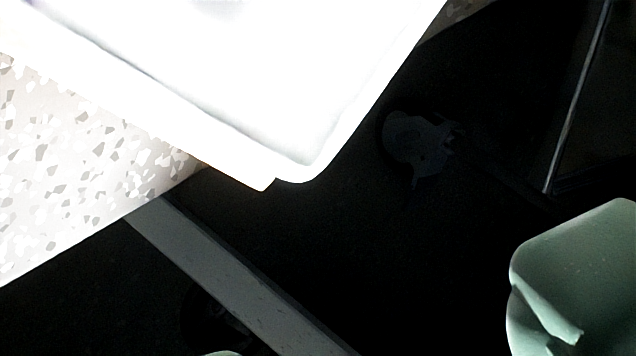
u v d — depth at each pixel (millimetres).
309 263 2071
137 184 377
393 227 2156
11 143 345
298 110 333
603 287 162
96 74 299
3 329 1759
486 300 2415
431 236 2228
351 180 2041
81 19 274
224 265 949
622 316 162
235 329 1893
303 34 334
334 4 334
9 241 359
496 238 2344
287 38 335
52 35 269
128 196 377
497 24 2079
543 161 1837
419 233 2204
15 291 1742
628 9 1794
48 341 1817
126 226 1807
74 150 358
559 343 166
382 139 1993
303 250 2049
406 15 331
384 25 332
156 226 982
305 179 333
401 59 334
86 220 372
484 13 2049
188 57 307
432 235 2228
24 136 346
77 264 1785
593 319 162
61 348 1838
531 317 169
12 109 340
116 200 375
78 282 1801
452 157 2164
